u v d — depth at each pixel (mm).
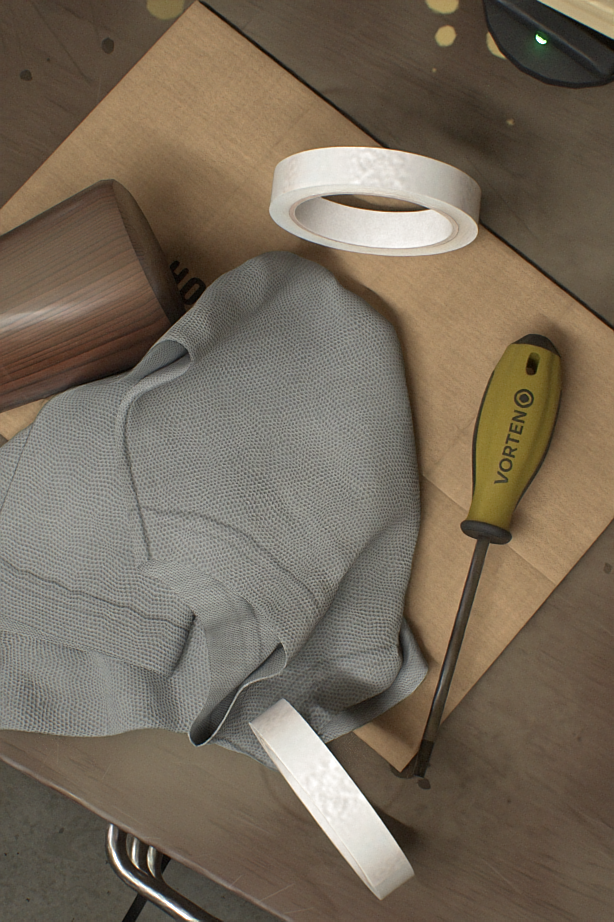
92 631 1068
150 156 1140
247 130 1142
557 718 1080
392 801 1072
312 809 1058
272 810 1071
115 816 1070
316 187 1040
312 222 1103
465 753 1076
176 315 1054
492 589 1089
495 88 1152
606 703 1082
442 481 1101
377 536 1064
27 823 1801
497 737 1078
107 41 1158
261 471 1080
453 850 1066
